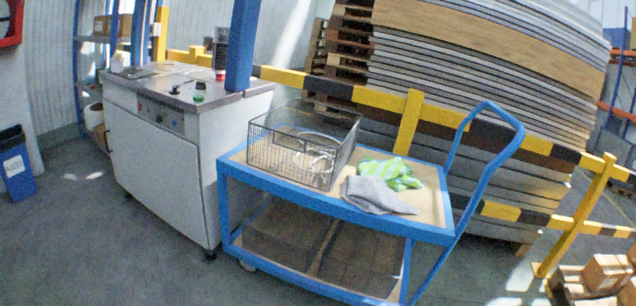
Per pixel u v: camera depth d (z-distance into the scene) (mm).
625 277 543
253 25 886
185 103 728
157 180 924
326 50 2894
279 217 1161
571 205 1931
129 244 898
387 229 662
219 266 995
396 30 1187
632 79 3337
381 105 1122
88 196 1041
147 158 908
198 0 2665
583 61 872
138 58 1099
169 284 798
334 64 2905
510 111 1107
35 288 338
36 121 1059
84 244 742
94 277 623
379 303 776
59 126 1319
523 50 976
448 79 1227
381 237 1151
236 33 842
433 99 1250
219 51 984
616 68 4104
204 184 840
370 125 1339
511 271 1128
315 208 713
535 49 950
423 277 1125
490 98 1154
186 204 889
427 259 1260
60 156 1218
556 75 938
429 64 1171
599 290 634
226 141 926
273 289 952
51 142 1241
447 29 1080
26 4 583
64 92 1322
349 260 976
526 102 1030
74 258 636
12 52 585
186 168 822
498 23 1002
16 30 514
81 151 1397
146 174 949
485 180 561
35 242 531
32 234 551
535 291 932
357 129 1006
